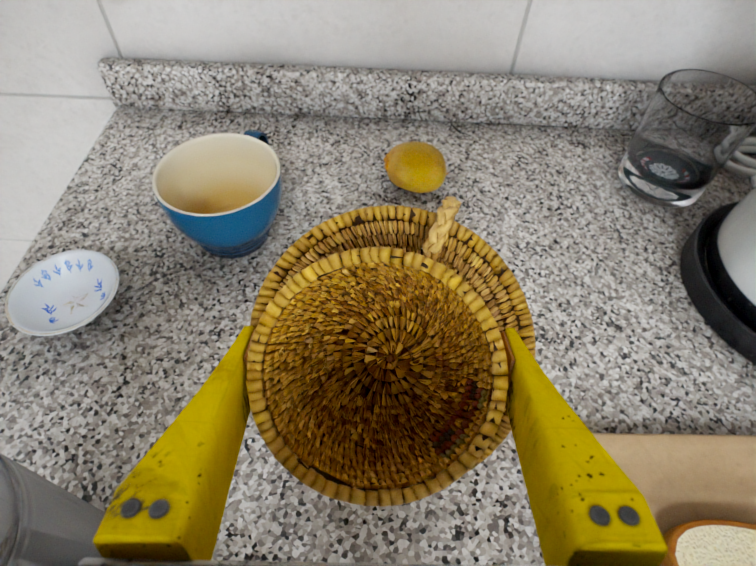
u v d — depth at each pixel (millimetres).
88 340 351
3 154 606
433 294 177
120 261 396
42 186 646
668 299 383
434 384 199
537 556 272
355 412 198
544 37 462
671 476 285
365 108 512
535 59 480
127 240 410
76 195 442
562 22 451
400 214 203
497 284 200
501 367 154
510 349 159
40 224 707
